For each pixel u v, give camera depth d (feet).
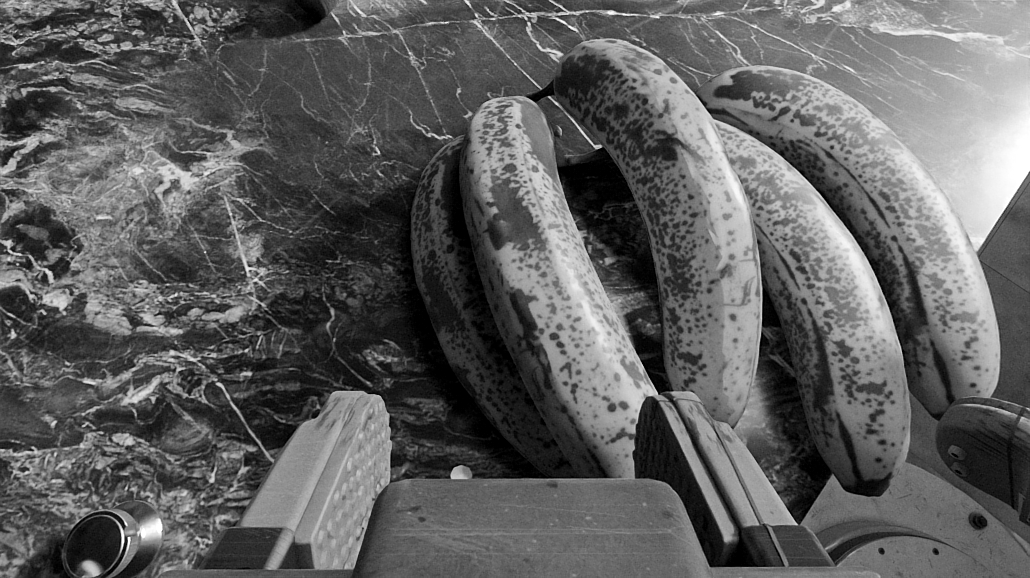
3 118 0.893
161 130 0.878
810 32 0.918
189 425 0.716
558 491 0.173
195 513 0.679
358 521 0.345
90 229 0.819
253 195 0.833
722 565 0.278
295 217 0.818
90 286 0.787
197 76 0.914
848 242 0.660
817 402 0.637
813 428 0.650
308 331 0.757
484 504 0.167
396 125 0.871
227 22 0.953
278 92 0.899
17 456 0.707
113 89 0.908
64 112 0.894
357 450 0.350
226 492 0.687
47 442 0.713
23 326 0.768
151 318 0.768
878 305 0.635
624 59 0.667
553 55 0.913
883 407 0.601
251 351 0.749
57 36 0.950
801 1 0.942
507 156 0.578
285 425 0.714
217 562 0.248
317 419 0.359
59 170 0.856
